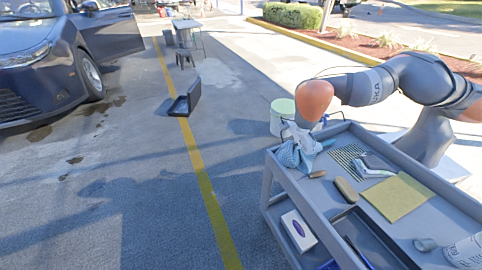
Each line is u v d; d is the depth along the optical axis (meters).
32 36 1.992
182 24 3.902
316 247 1.128
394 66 0.632
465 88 0.680
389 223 0.702
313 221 0.695
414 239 0.659
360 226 0.691
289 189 0.803
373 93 0.617
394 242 0.613
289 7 6.690
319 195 0.794
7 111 1.925
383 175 0.859
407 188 0.812
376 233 0.665
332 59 4.300
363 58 4.081
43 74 1.955
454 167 1.003
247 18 8.228
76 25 2.740
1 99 1.851
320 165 0.921
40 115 2.079
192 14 9.848
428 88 0.596
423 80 0.601
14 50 1.792
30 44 1.904
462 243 0.572
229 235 1.361
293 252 1.108
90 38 2.920
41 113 2.077
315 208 0.677
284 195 1.342
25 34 1.982
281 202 1.355
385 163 0.905
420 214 0.728
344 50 4.440
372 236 0.664
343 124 1.067
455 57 4.026
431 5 10.398
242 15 9.508
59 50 2.109
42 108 2.054
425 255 0.621
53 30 2.186
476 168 1.829
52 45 2.033
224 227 1.405
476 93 0.706
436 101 0.610
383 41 4.618
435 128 0.910
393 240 0.616
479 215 0.694
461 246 0.572
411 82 0.630
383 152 0.964
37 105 2.010
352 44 4.913
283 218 1.195
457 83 0.591
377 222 0.705
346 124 1.077
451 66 3.671
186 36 4.826
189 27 3.814
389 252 0.626
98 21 2.919
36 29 2.103
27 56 1.853
